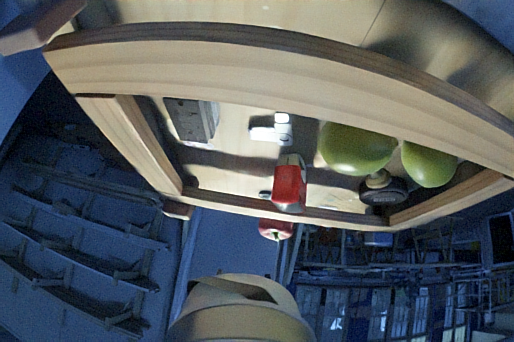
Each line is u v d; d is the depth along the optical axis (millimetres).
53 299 1084
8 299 1214
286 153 279
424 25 95
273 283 127
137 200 1486
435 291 4898
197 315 76
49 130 1804
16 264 1232
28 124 1852
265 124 230
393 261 2226
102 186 1512
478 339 3714
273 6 113
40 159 1939
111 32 91
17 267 1184
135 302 1437
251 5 115
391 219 327
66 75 110
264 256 1295
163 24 92
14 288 1259
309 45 88
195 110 176
